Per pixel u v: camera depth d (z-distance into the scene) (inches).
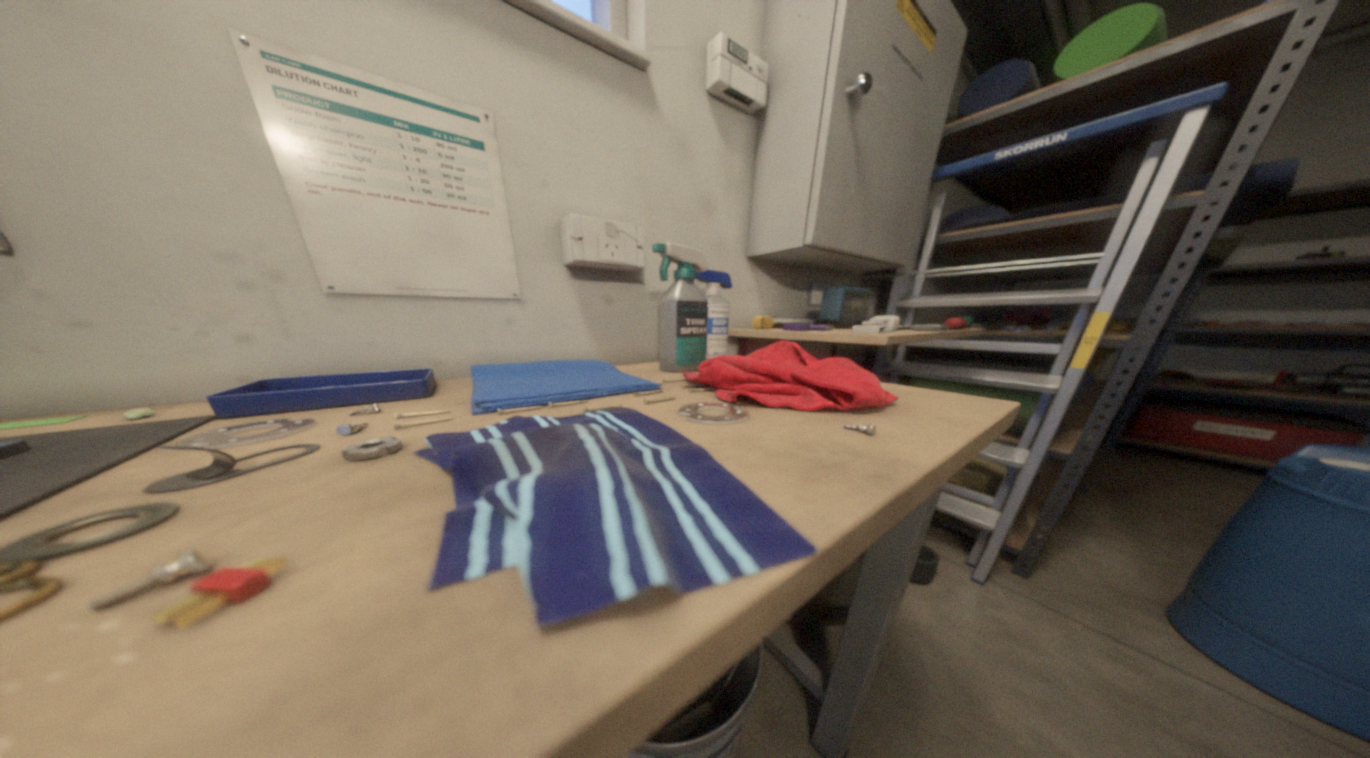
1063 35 54.57
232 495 6.14
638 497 5.11
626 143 19.75
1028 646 29.89
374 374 15.30
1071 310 88.00
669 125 20.93
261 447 8.42
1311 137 60.88
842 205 23.89
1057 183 50.08
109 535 4.86
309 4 11.99
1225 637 27.77
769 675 27.45
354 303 14.98
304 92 12.43
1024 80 31.27
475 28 14.63
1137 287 79.07
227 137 11.82
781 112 22.93
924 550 38.37
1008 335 34.79
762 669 27.92
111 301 11.44
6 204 9.96
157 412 11.53
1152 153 24.63
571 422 10.11
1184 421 66.90
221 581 3.82
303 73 12.30
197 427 9.95
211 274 12.48
